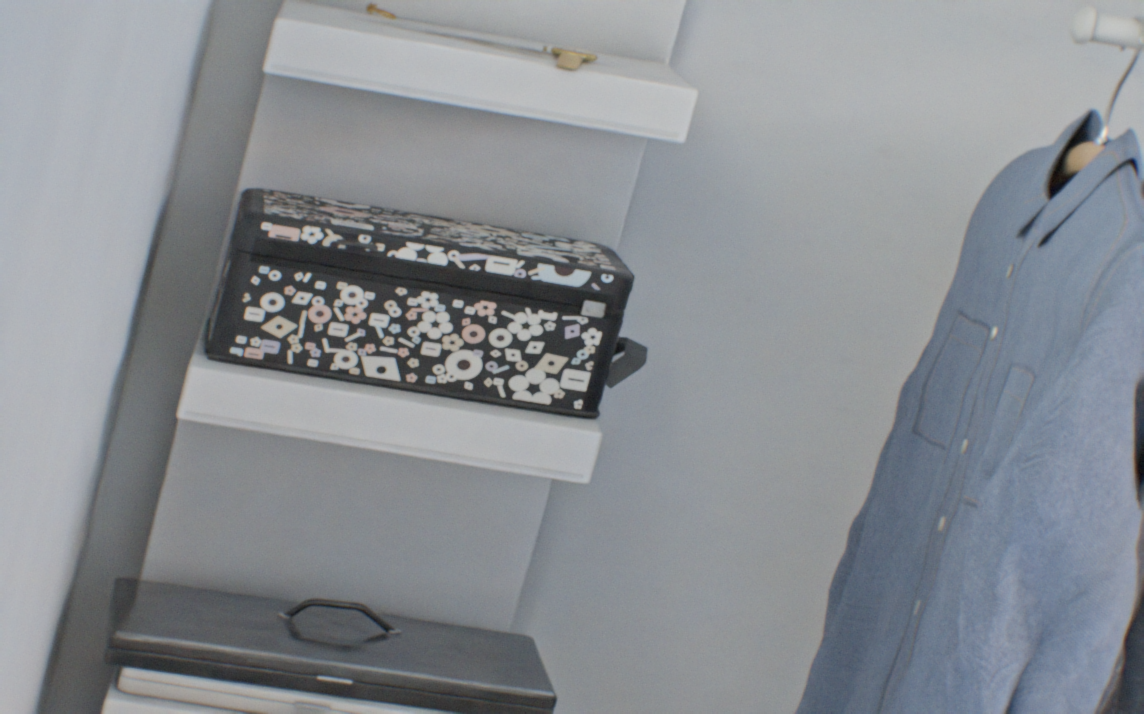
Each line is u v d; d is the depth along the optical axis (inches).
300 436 94.15
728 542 108.00
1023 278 93.02
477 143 102.04
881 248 105.49
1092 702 86.50
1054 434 83.81
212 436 103.87
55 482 72.45
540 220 102.73
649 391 106.47
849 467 107.47
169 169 97.13
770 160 104.54
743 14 103.21
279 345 95.01
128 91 61.18
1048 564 85.06
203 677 96.81
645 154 104.31
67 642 107.96
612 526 107.68
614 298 95.46
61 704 108.55
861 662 102.66
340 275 94.62
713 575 108.30
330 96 101.46
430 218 100.28
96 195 59.09
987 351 96.32
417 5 100.92
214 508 104.44
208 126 103.45
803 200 104.94
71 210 52.52
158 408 105.91
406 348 95.35
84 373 73.27
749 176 104.65
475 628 104.62
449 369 95.61
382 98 101.56
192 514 104.45
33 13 36.00
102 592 107.54
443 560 105.23
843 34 103.52
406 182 102.23
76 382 70.32
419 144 101.96
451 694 97.66
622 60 99.37
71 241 54.76
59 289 54.79
